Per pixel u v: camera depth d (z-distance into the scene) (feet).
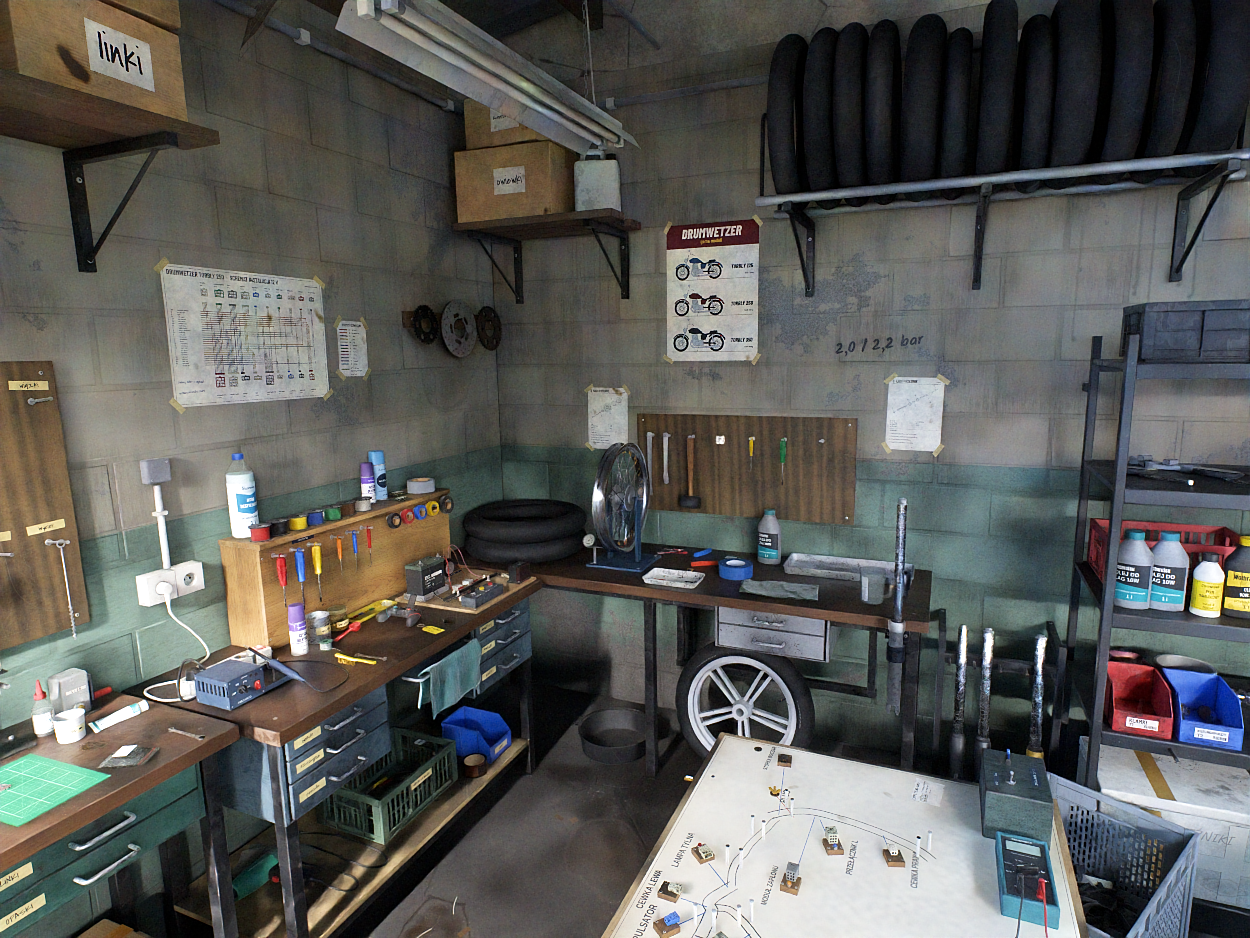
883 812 5.058
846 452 10.031
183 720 5.973
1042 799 4.624
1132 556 7.109
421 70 6.320
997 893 4.299
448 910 7.675
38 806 4.851
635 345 11.086
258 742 6.215
